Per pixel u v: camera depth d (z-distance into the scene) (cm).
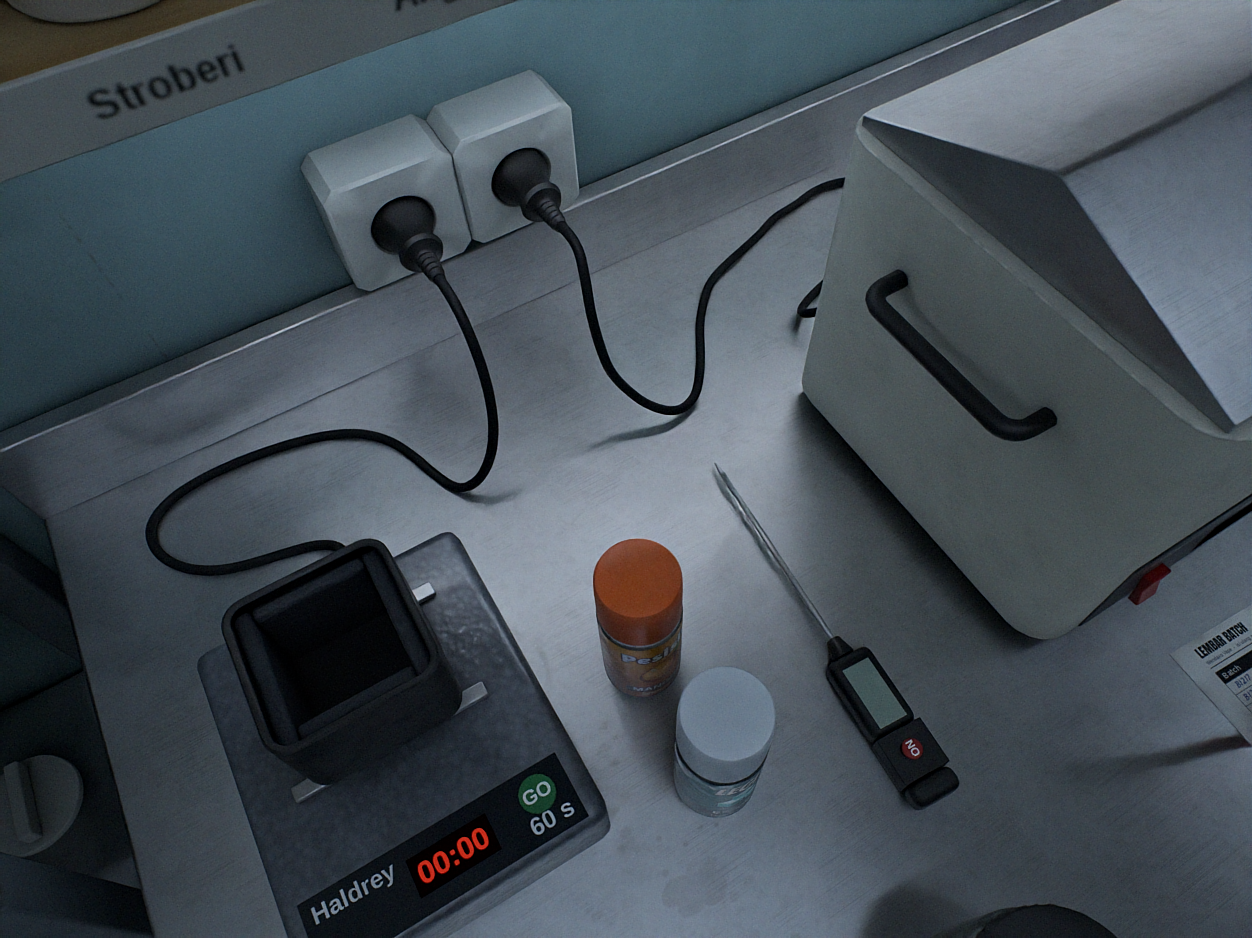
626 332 64.5
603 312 65.6
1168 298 33.2
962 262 39.7
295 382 60.1
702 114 63.9
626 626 41.3
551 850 40.5
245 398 58.8
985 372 41.8
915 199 40.6
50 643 64.5
